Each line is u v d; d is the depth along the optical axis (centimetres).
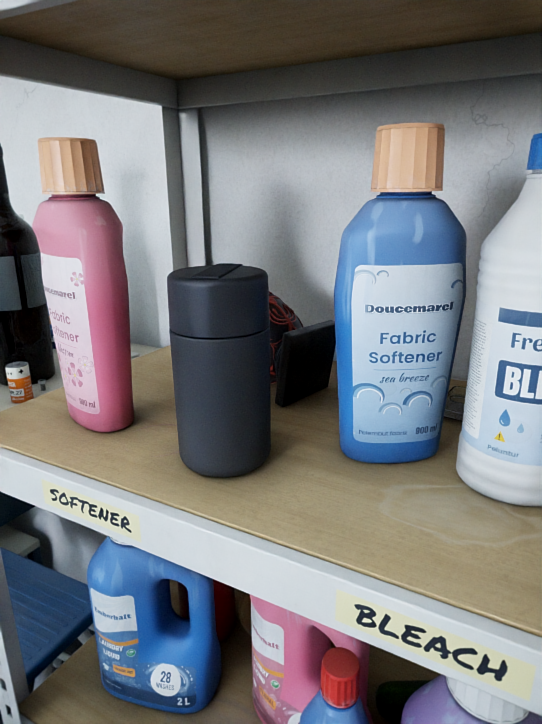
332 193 67.7
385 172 37.8
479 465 39.2
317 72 61.6
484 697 38.1
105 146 83.7
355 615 32.0
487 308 36.6
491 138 57.3
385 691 61.1
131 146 81.2
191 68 63.7
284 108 67.6
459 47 54.0
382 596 30.6
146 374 66.5
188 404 40.5
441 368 41.9
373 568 32.4
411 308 39.5
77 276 45.0
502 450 37.6
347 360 41.9
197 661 61.2
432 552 33.8
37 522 125.6
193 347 38.6
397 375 41.4
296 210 70.7
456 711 39.9
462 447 41.3
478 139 57.9
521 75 54.4
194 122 72.8
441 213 37.7
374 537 35.3
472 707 38.8
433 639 29.7
